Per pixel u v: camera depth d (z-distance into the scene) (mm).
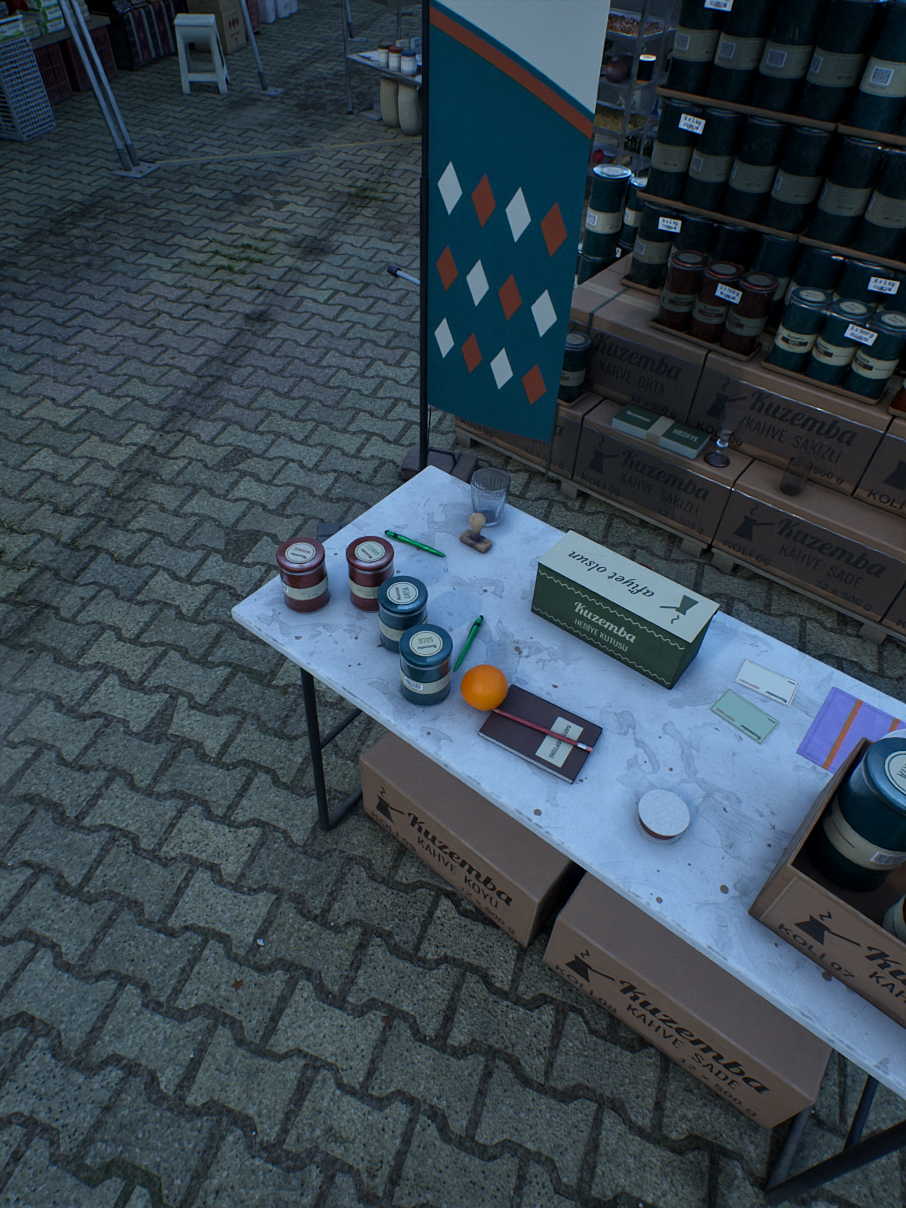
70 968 1705
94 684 2231
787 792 1165
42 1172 1462
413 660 1173
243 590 2504
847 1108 1565
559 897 1767
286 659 2313
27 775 2024
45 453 2975
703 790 1163
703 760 1199
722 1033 1410
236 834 1924
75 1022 1631
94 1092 1547
